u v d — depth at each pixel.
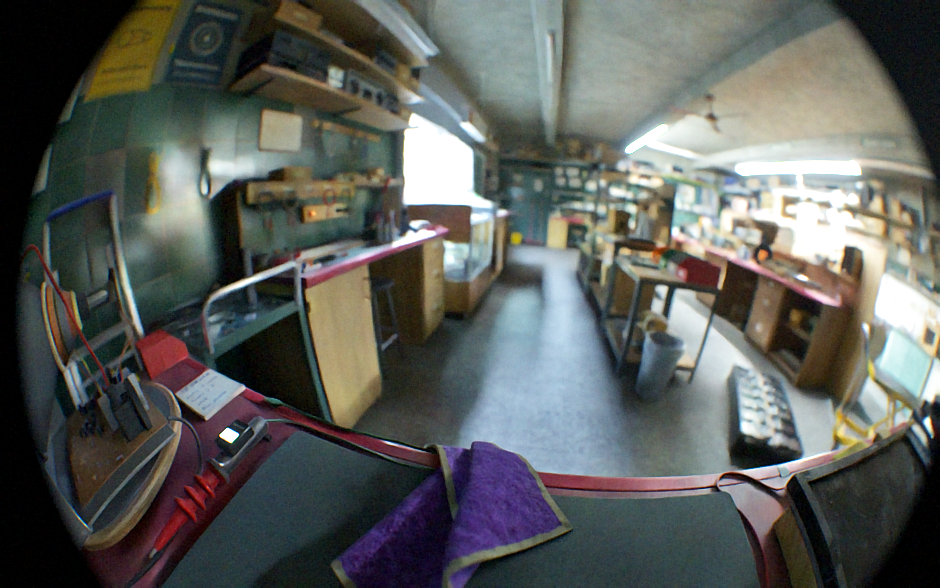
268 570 0.146
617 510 0.249
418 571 0.183
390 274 2.104
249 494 0.219
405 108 1.867
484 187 6.016
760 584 0.109
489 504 0.238
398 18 1.077
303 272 0.960
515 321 2.819
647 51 1.929
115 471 0.101
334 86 1.112
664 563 0.177
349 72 1.164
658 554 0.189
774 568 0.116
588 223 3.917
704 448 1.232
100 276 0.340
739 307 3.062
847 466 0.122
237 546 0.154
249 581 0.125
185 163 0.634
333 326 1.128
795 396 1.494
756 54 0.952
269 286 0.967
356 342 1.313
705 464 1.126
